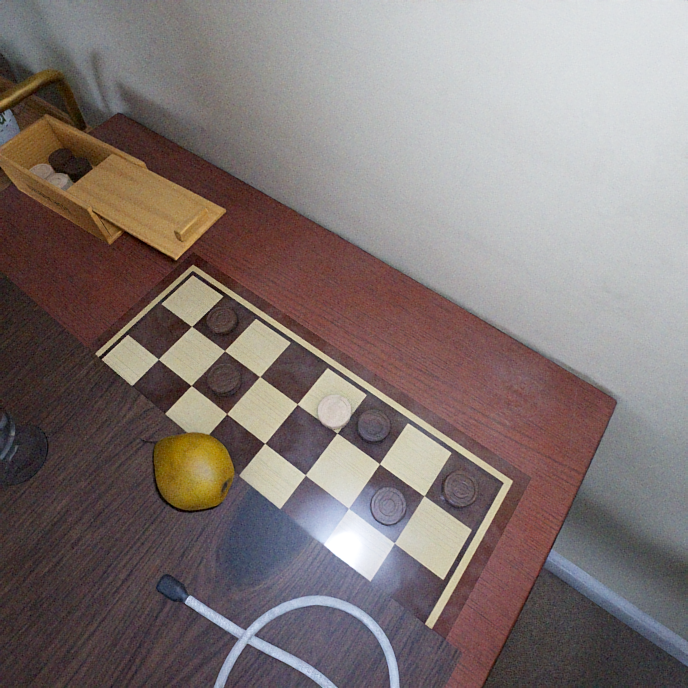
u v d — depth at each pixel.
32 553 0.362
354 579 0.360
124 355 0.454
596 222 0.322
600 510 0.658
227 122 0.514
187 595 0.343
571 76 0.259
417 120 0.353
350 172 0.450
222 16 0.393
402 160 0.395
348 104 0.384
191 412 0.427
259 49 0.398
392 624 0.345
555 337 0.442
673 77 0.227
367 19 0.313
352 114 0.390
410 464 0.407
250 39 0.395
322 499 0.391
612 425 0.488
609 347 0.405
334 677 0.327
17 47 0.715
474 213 0.389
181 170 0.586
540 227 0.357
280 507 0.387
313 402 0.434
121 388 0.436
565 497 0.395
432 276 0.494
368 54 0.334
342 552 0.371
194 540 0.372
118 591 0.351
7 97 0.505
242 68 0.430
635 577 0.765
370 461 0.408
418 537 0.378
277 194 0.565
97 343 0.461
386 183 0.430
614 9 0.221
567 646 0.941
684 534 0.558
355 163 0.435
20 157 0.543
